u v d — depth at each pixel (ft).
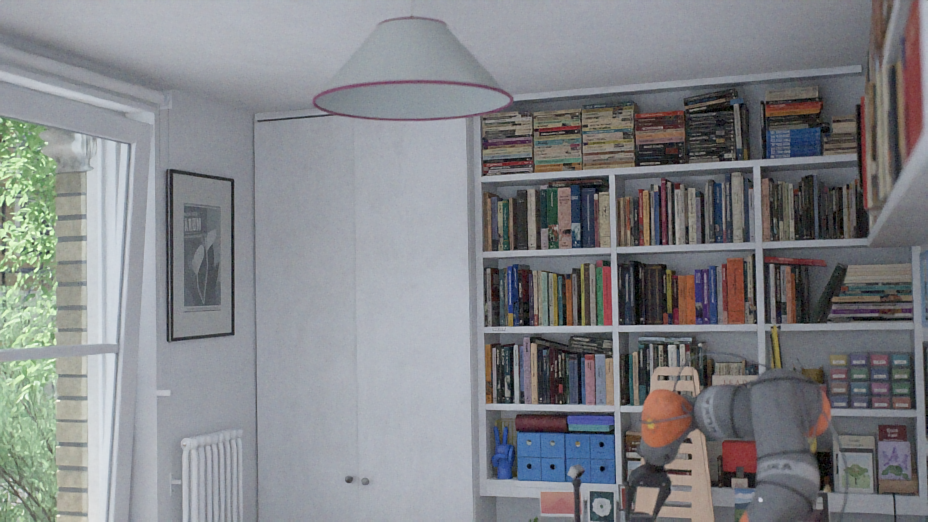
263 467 15.258
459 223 14.364
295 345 15.143
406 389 14.498
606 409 13.906
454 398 14.309
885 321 12.824
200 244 14.004
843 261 13.665
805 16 10.716
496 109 9.604
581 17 10.605
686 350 13.622
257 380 15.330
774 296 13.285
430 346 14.423
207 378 14.198
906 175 5.804
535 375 14.266
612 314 13.914
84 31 10.803
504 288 14.517
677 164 13.694
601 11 10.400
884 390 12.845
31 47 11.239
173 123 13.630
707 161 13.589
